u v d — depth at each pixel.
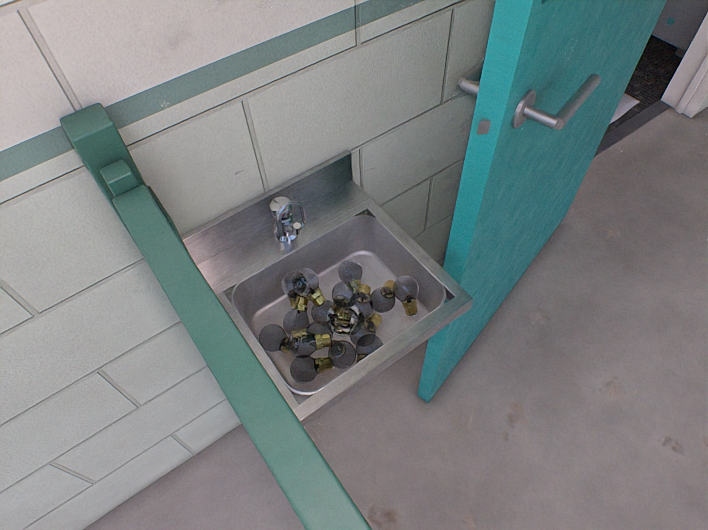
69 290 0.730
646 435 1.369
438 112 0.990
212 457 1.373
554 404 1.430
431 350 1.183
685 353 1.507
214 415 1.287
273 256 0.850
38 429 0.897
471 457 1.352
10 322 0.702
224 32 0.608
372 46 0.769
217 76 0.643
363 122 0.876
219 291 0.812
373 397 1.460
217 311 0.467
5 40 0.475
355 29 0.727
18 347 0.742
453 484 1.313
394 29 0.773
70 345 0.806
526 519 1.258
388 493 1.306
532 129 0.751
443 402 1.444
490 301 1.377
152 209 0.545
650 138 2.073
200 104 0.656
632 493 1.283
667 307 1.602
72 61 0.525
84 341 0.819
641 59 2.407
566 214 1.843
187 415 1.200
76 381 0.873
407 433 1.396
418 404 1.443
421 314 0.884
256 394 0.419
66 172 0.605
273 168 0.818
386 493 1.306
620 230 1.792
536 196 1.093
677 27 2.240
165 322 0.915
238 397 0.418
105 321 0.818
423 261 0.835
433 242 1.386
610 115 1.408
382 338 0.859
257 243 0.868
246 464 1.360
